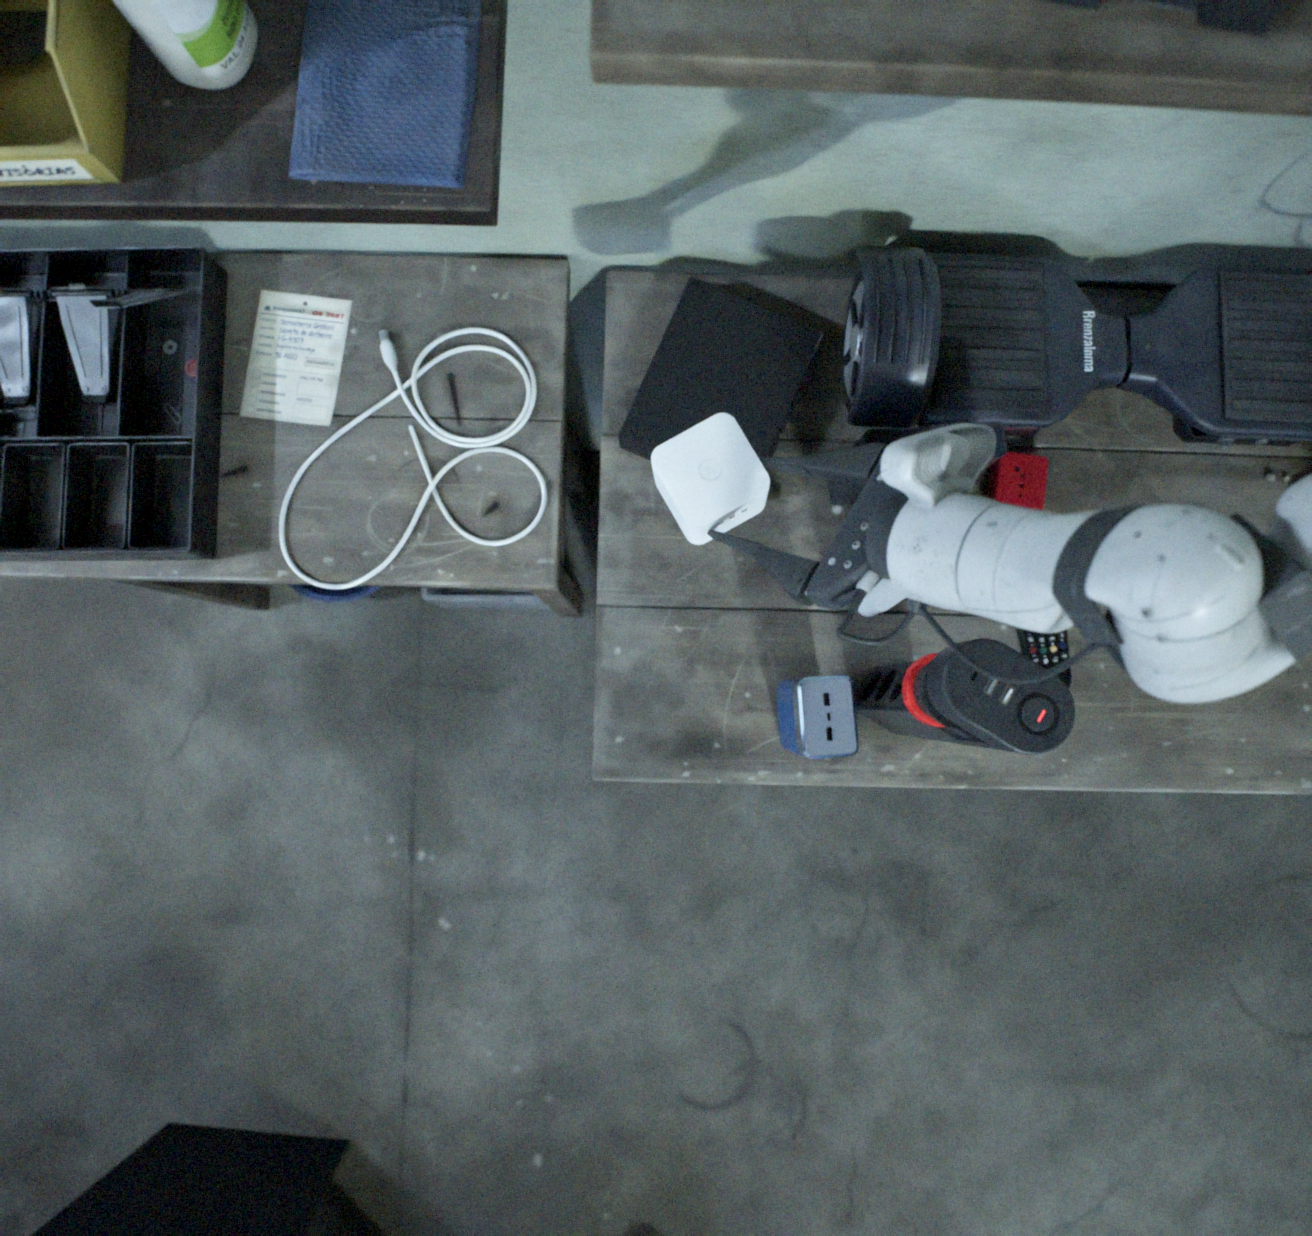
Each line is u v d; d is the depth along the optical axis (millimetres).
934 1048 1755
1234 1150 1748
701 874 1773
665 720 998
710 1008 1755
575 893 1768
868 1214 1731
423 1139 1730
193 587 1499
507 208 924
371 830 1771
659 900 1769
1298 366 912
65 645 1789
